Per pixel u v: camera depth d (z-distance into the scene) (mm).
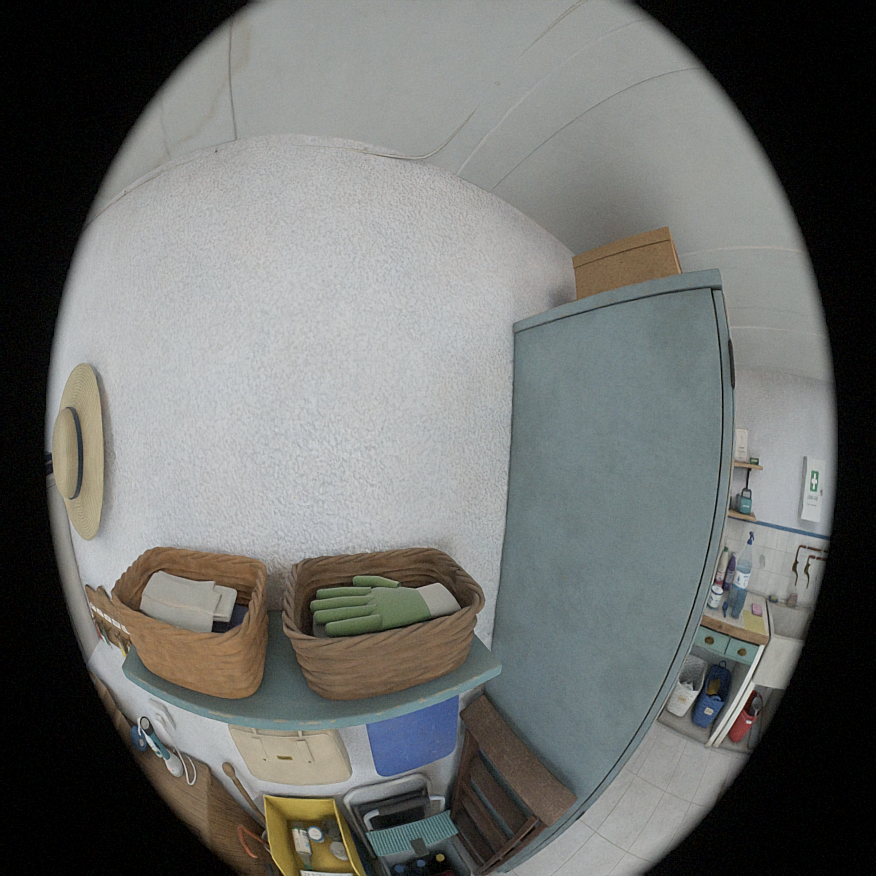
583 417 432
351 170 400
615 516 362
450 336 538
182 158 159
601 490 392
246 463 366
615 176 370
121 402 193
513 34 135
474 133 383
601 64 120
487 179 512
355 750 476
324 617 290
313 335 411
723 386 186
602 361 389
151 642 108
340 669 248
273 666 266
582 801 240
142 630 99
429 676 307
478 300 567
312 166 358
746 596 650
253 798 267
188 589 222
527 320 556
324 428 434
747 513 783
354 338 448
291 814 310
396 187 452
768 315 298
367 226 435
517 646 555
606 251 447
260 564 338
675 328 253
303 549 423
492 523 624
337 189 394
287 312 383
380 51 180
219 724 281
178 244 233
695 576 210
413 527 528
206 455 325
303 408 413
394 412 494
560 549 470
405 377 498
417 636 280
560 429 484
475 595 360
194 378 302
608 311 368
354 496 466
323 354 422
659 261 333
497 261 587
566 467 468
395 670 279
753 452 817
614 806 449
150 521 248
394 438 497
